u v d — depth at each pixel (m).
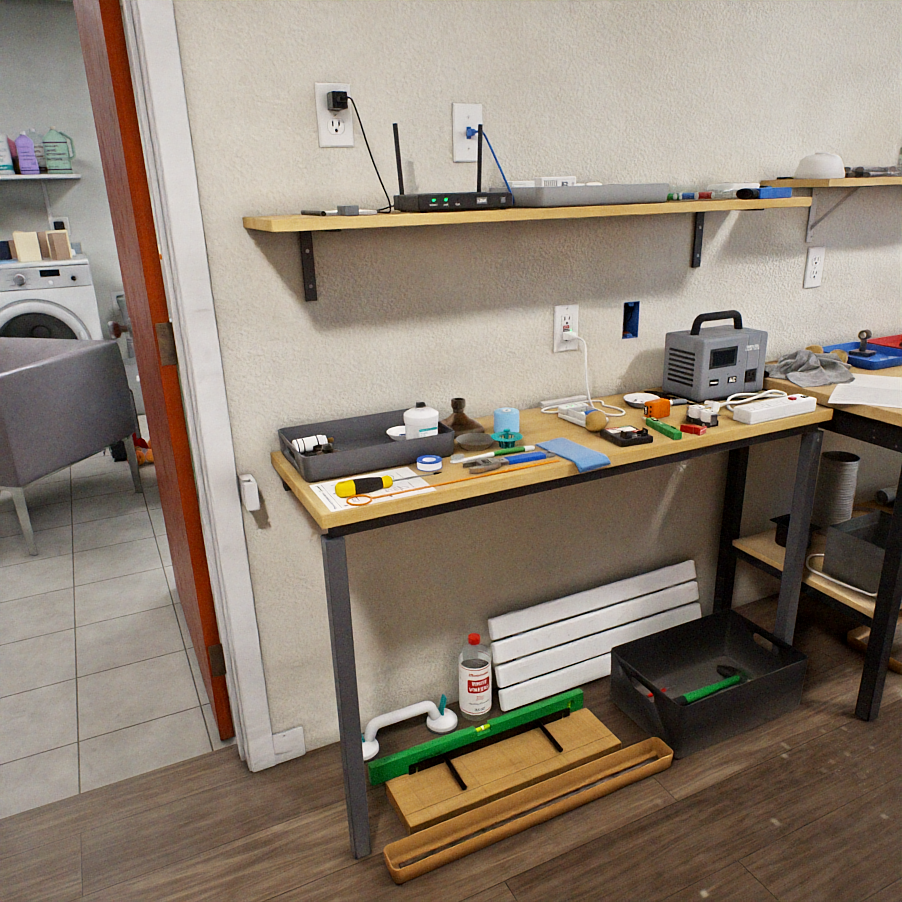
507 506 1.941
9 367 3.381
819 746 1.866
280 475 1.555
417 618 1.921
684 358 1.882
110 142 1.715
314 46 1.417
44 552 2.993
